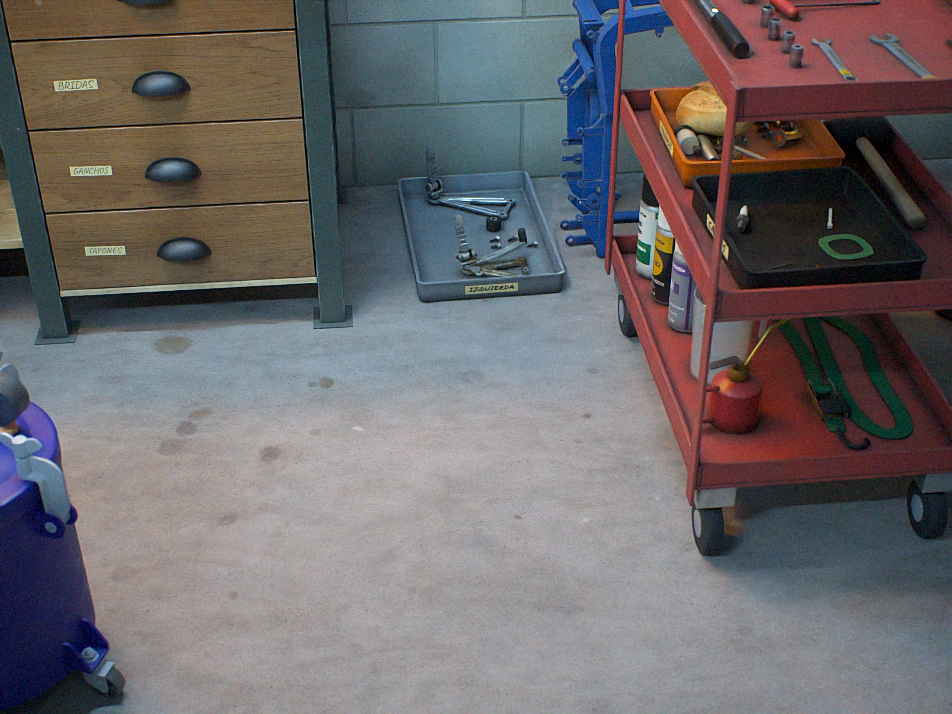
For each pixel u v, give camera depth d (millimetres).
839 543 2162
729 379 2118
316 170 2522
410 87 3096
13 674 1786
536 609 2043
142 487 2289
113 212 2529
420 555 2144
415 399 2498
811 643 1981
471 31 3035
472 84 3106
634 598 2061
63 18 2315
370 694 1904
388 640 1991
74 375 2569
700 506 2069
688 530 2191
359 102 3104
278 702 1892
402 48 3042
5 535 1680
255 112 2446
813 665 1945
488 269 2857
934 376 2552
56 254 2566
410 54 3051
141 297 2806
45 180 2479
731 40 1867
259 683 1922
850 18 1994
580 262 2917
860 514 2221
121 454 2365
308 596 2068
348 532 2191
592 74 2697
